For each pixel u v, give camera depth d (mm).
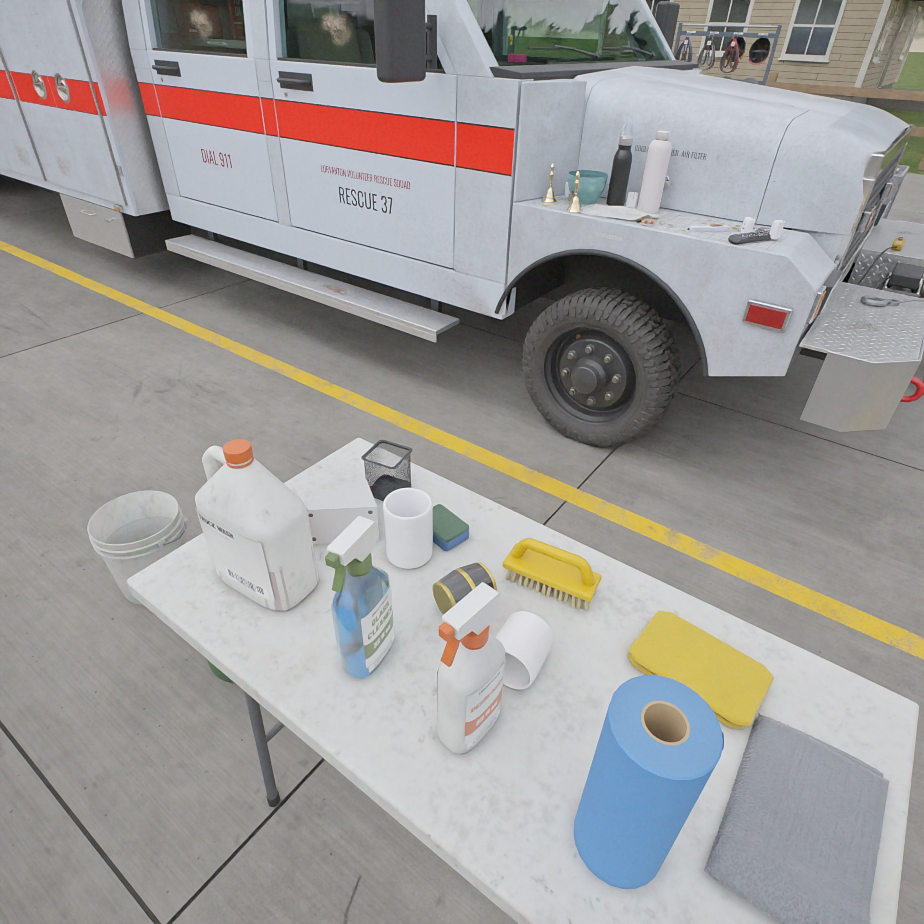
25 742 1576
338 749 834
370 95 2584
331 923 1278
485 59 2242
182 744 1584
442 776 808
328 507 1129
